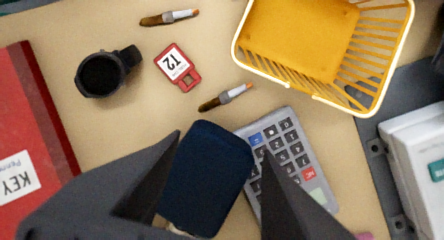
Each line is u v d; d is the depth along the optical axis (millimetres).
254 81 325
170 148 122
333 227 82
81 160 302
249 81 324
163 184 121
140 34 315
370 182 332
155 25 317
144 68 313
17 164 281
